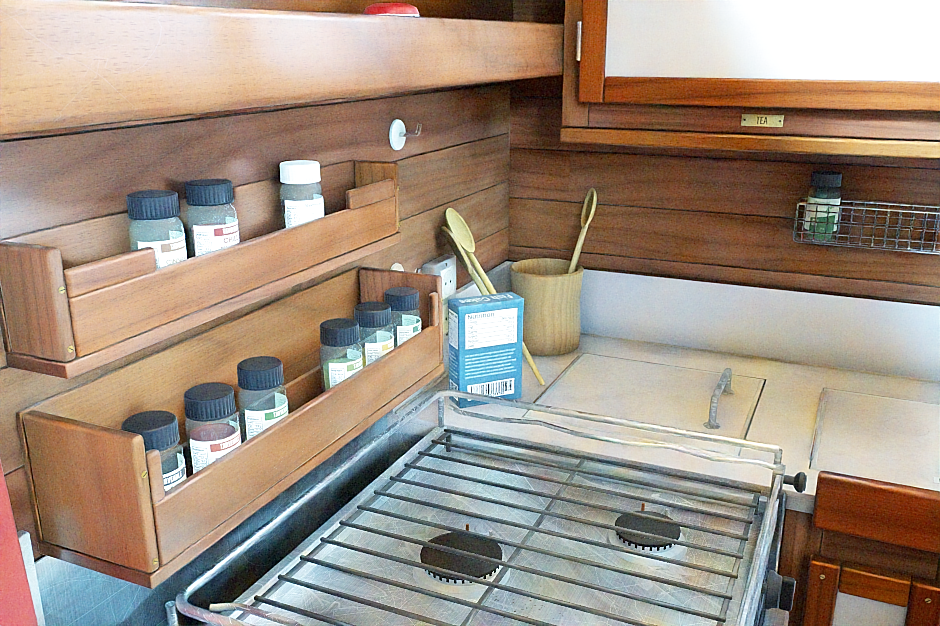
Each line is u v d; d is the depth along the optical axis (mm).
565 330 1454
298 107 974
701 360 1444
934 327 1329
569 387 1333
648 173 1459
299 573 875
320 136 1014
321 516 1113
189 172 825
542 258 1530
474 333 1231
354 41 758
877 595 1001
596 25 1201
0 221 650
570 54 1248
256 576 999
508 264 1576
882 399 1286
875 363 1379
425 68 882
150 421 689
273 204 938
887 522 971
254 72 642
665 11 1164
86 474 665
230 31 613
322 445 869
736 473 1067
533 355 1469
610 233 1516
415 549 933
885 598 998
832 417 1225
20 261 629
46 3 479
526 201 1564
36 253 620
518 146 1541
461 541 906
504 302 1235
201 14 586
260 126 912
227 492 740
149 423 685
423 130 1245
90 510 675
